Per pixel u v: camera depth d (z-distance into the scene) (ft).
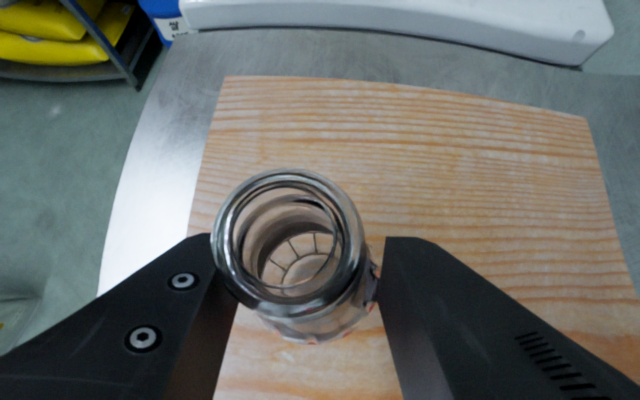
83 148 4.021
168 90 0.882
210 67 0.906
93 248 3.482
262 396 0.593
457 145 0.797
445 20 1.015
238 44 0.937
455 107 0.839
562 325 0.623
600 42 0.965
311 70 0.890
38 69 4.009
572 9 0.982
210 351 0.212
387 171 0.773
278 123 0.824
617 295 0.643
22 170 3.909
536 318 0.185
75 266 3.388
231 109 0.843
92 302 0.182
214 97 0.864
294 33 0.948
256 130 0.818
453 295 0.220
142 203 0.756
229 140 0.809
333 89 0.859
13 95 4.443
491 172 0.770
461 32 1.054
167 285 0.216
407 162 0.781
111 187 3.784
